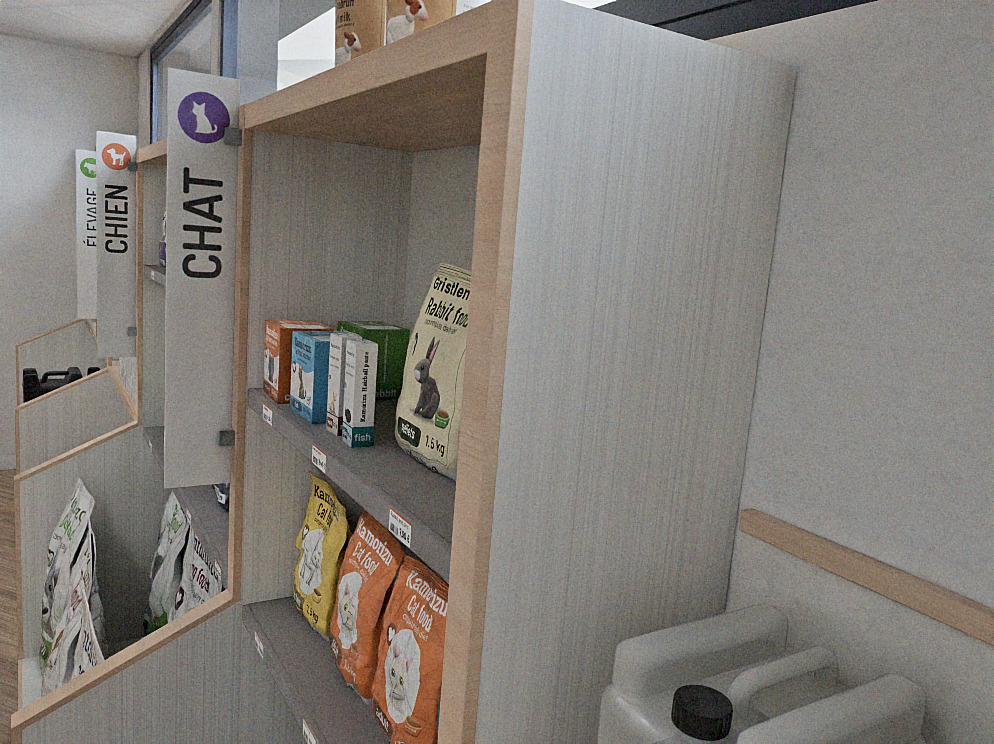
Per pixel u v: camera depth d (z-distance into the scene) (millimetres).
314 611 1511
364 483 1029
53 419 3720
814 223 834
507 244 695
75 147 5251
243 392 1544
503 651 779
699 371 853
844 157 802
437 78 843
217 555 1849
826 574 813
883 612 760
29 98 5069
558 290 735
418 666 1138
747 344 885
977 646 685
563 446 772
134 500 2925
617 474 817
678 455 859
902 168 750
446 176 1516
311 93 1127
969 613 683
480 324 721
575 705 845
